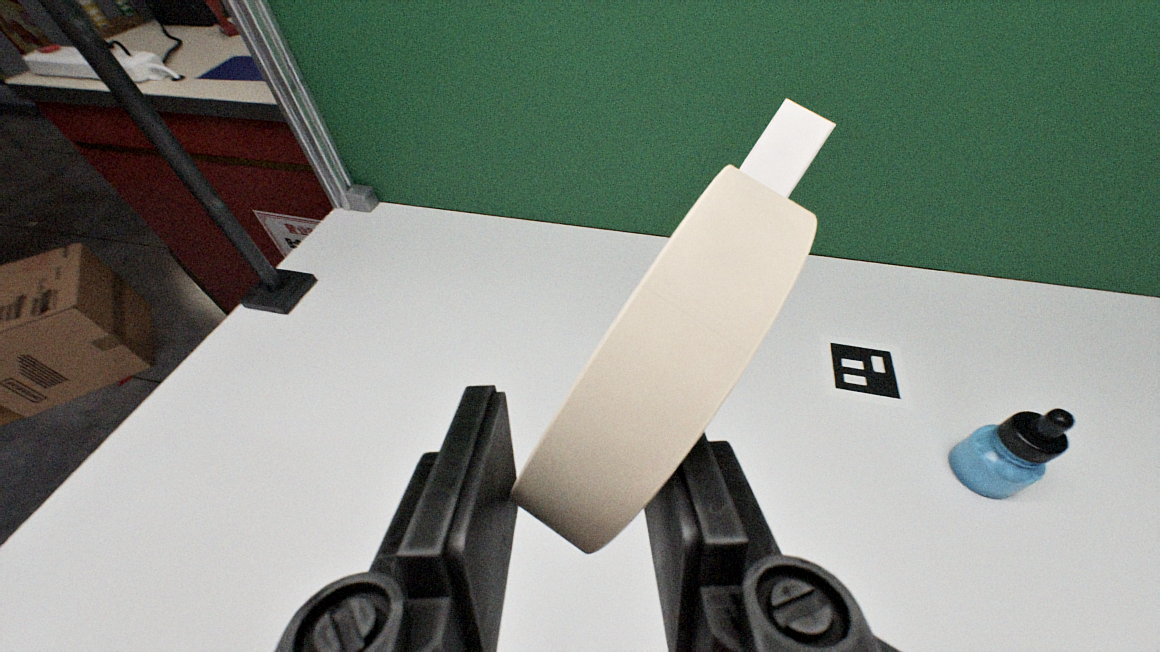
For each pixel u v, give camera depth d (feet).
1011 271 1.720
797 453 1.320
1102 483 1.241
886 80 1.354
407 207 2.153
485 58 1.571
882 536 1.171
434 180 2.020
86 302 4.508
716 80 1.458
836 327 1.615
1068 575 1.103
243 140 2.536
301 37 1.665
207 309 5.636
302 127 1.847
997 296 1.688
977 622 1.048
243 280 3.612
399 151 1.946
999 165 1.456
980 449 1.183
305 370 1.561
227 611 1.105
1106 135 1.332
